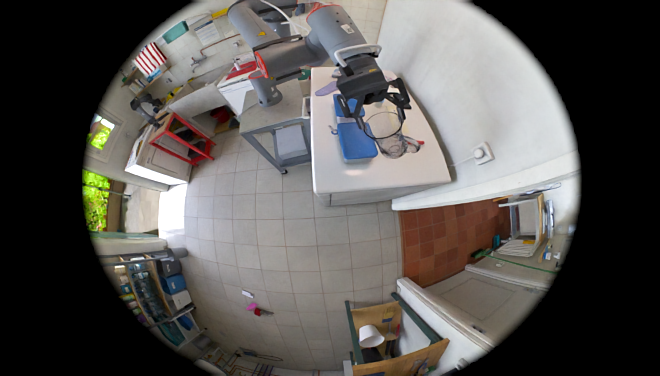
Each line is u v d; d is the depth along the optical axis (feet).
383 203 4.315
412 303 2.392
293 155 3.827
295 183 4.467
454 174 1.756
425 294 2.257
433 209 4.253
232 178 4.486
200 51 1.716
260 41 0.509
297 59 0.667
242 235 3.925
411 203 3.110
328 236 4.011
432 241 3.918
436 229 4.041
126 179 1.828
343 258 3.813
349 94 0.547
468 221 4.082
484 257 3.337
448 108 1.554
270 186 4.425
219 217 4.058
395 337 2.222
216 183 4.420
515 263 1.547
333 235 4.022
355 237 4.008
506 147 0.787
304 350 2.375
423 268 3.633
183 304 2.124
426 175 1.614
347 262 3.774
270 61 0.592
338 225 4.111
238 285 3.342
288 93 2.237
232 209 4.169
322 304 3.290
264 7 0.394
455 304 1.845
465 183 1.536
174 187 4.315
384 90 0.689
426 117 2.168
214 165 4.637
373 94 0.731
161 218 3.816
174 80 2.237
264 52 0.533
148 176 2.754
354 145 1.460
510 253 2.270
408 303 2.574
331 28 0.390
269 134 5.022
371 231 4.061
